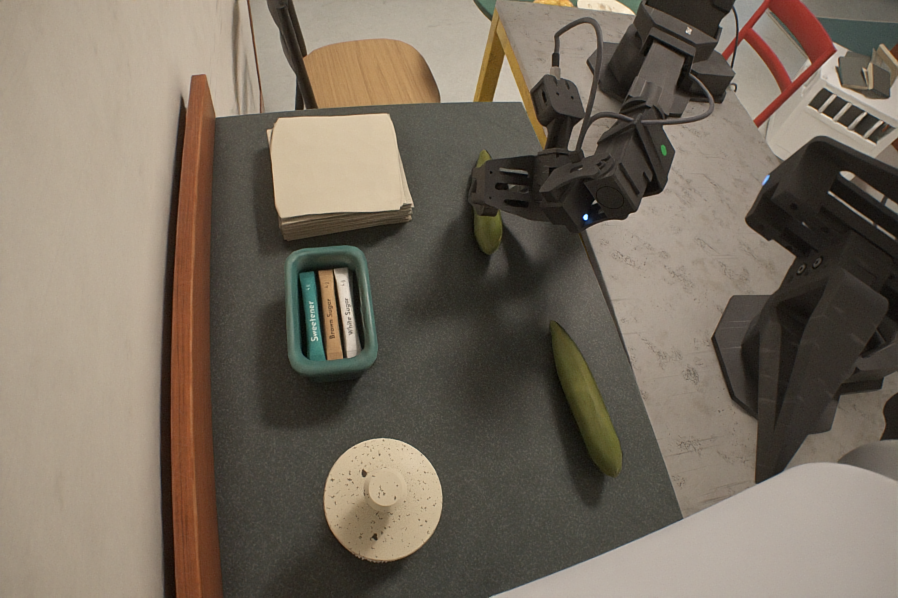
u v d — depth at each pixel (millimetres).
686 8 548
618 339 588
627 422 540
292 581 422
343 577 430
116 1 390
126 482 329
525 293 599
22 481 212
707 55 552
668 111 480
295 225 571
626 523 487
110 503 299
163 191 508
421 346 548
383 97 1416
